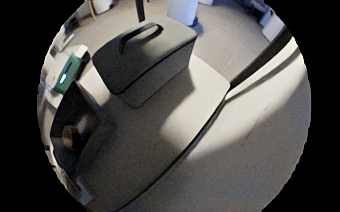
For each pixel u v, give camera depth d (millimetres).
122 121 318
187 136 320
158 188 312
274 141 88
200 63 398
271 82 174
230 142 203
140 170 280
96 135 206
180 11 564
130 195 246
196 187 167
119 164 278
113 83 184
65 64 349
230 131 240
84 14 581
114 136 302
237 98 355
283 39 91
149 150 301
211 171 178
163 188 282
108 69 192
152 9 824
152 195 285
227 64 646
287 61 118
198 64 396
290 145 53
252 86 282
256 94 226
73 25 846
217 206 84
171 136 317
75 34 730
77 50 438
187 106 346
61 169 180
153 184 368
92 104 231
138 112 330
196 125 331
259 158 96
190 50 290
